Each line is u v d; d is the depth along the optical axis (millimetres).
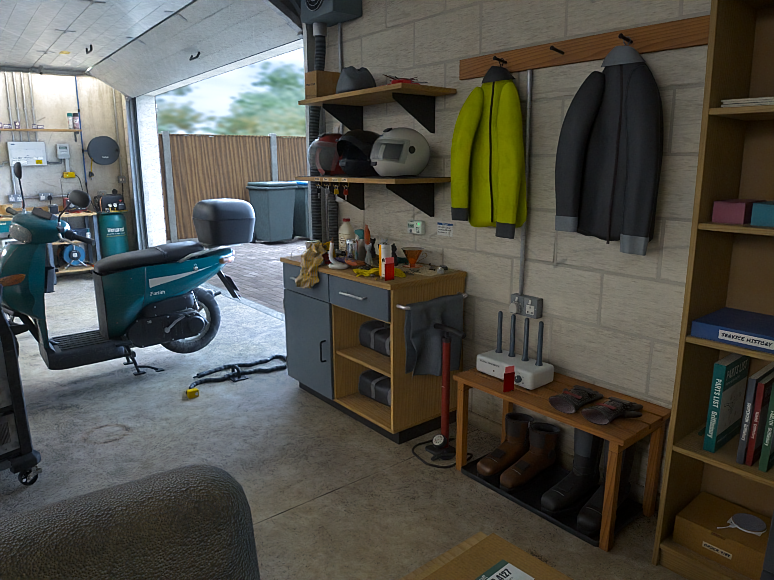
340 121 3151
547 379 2257
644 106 1831
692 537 1787
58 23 4074
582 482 2181
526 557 946
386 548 1966
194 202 9251
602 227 2071
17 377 2268
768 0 1556
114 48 5019
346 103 3077
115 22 4105
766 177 1701
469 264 2763
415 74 2866
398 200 3113
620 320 2179
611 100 1963
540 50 2259
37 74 6372
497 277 2636
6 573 569
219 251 3884
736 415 1777
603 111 2000
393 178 2538
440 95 2737
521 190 2359
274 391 3352
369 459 2572
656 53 1924
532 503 2212
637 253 1920
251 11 3462
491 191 2446
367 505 2221
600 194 2054
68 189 6784
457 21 2600
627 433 1859
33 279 3078
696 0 1798
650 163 1838
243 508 726
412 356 2573
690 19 1803
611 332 2218
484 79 2393
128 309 3476
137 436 2786
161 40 4474
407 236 3096
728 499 1923
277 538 2020
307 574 1838
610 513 1896
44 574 584
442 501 2244
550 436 2338
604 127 2003
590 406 2073
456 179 2535
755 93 1690
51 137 6574
